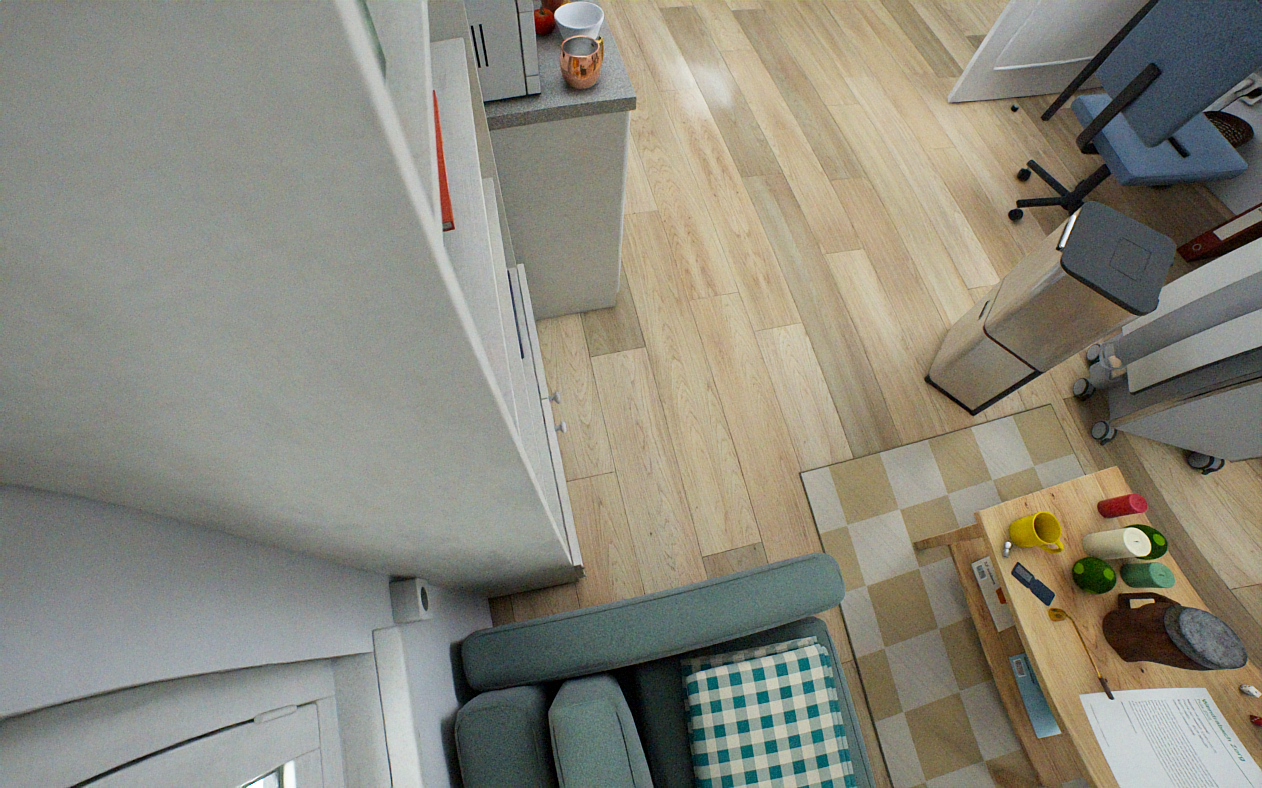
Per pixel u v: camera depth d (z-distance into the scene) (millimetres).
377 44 305
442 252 197
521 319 1434
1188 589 1238
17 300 149
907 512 1723
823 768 984
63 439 229
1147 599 1226
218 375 212
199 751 416
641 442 1808
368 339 217
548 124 1201
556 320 1975
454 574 938
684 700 1107
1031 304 1377
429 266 185
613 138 1281
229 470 307
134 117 109
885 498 1741
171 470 288
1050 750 1313
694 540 1689
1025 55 2336
